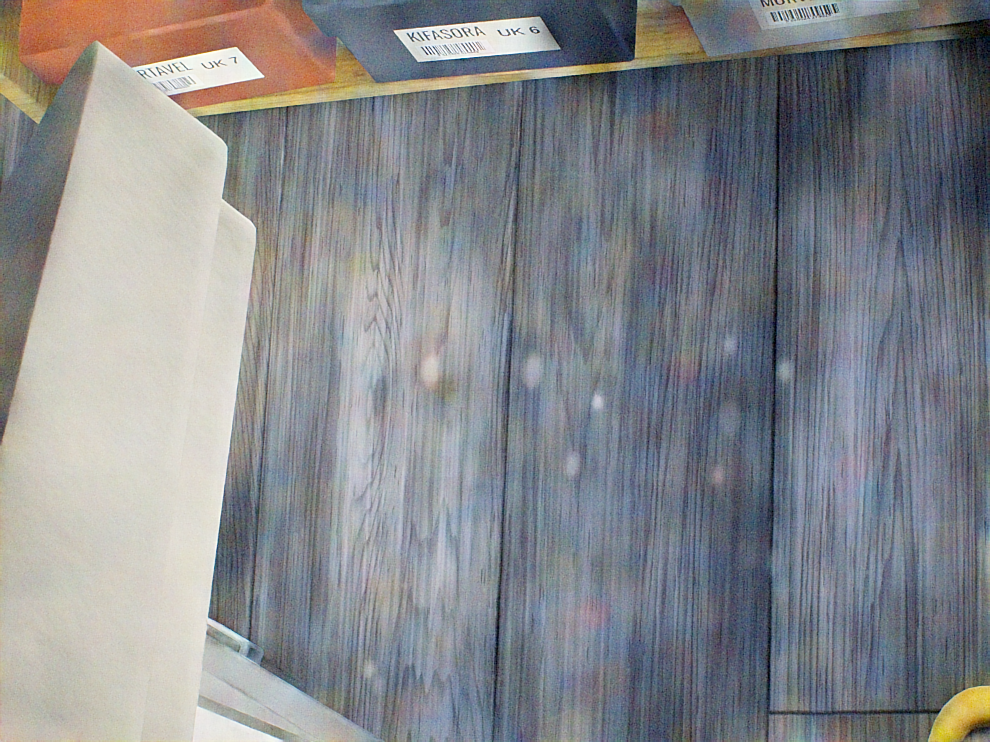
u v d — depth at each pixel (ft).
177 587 0.175
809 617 4.291
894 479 4.296
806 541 4.329
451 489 4.627
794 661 4.280
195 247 0.198
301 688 4.546
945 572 4.216
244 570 4.756
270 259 4.919
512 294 4.689
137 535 0.169
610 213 4.649
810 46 4.116
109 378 0.178
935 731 1.973
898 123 4.468
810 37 4.074
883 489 4.299
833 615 4.275
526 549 4.535
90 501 0.167
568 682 4.434
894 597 4.240
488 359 4.668
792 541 4.340
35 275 0.182
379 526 4.666
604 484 4.509
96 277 0.184
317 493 4.737
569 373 4.595
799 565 4.323
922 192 4.415
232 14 4.142
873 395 4.352
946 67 4.460
